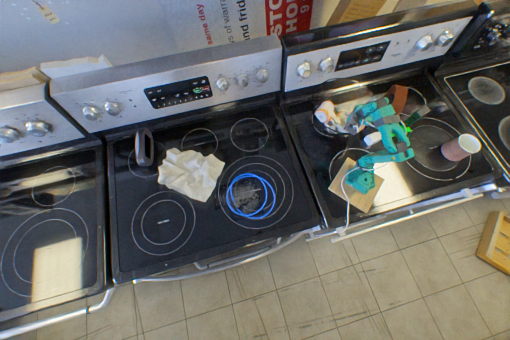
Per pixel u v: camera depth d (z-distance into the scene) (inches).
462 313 56.88
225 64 27.85
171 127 35.39
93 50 48.62
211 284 59.33
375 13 43.50
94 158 33.52
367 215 30.34
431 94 37.75
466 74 39.31
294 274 60.19
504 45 35.46
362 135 34.90
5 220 30.21
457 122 35.74
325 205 30.84
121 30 46.41
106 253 28.89
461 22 31.32
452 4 30.12
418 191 31.62
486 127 35.40
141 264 28.20
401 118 36.02
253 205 30.92
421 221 65.24
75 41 45.91
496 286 59.09
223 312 57.02
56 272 27.88
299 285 59.23
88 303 57.77
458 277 59.88
